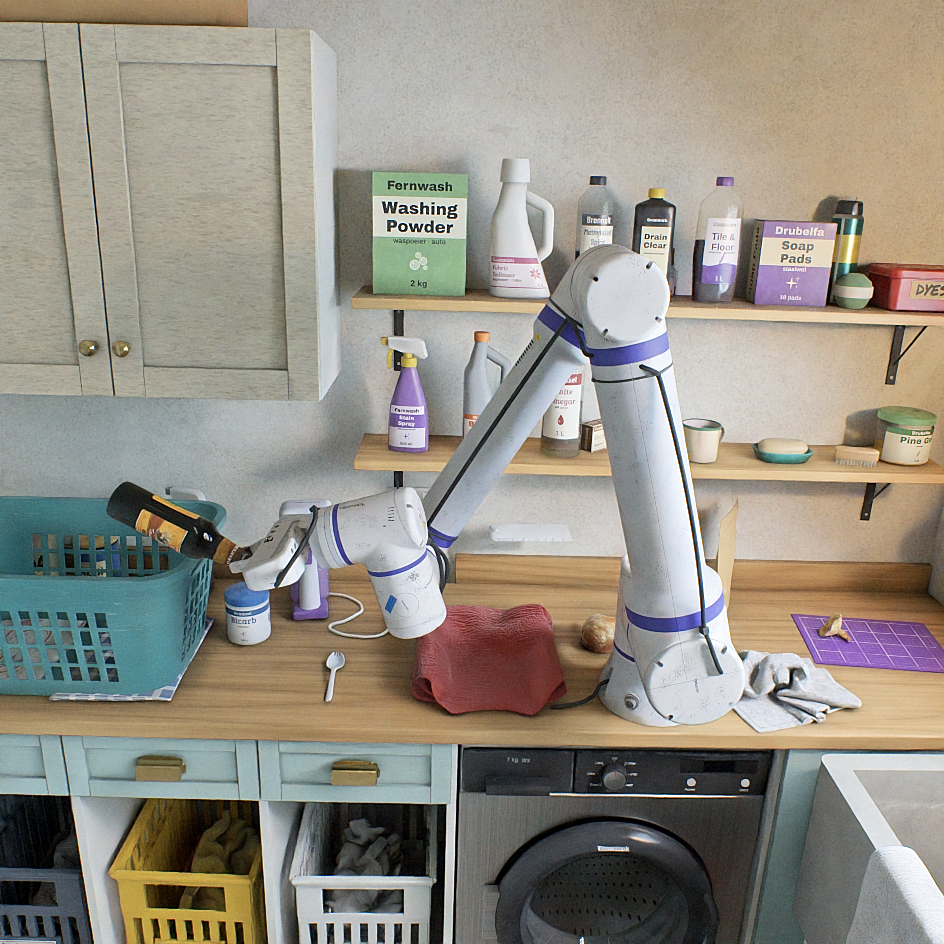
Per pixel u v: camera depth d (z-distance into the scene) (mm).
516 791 1620
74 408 1988
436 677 1617
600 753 1627
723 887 1739
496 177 1839
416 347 1814
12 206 1555
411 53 1759
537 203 1734
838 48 1765
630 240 1884
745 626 1945
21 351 1640
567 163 1831
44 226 1567
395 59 1762
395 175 1701
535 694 1625
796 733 1565
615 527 2100
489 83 1779
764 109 1801
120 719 1543
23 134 1516
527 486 2063
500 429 1399
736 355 1968
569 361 1365
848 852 1410
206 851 1957
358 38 1749
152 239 1577
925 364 1980
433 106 1792
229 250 1585
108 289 1597
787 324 1947
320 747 1579
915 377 1990
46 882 1898
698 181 1846
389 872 1994
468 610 1851
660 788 1654
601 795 1662
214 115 1511
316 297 1607
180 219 1567
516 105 1794
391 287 1770
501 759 1628
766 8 1740
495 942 1778
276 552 1333
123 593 1497
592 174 1839
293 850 1925
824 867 1498
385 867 1950
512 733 1550
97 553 1845
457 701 1613
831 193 1857
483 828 1683
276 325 1631
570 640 1864
